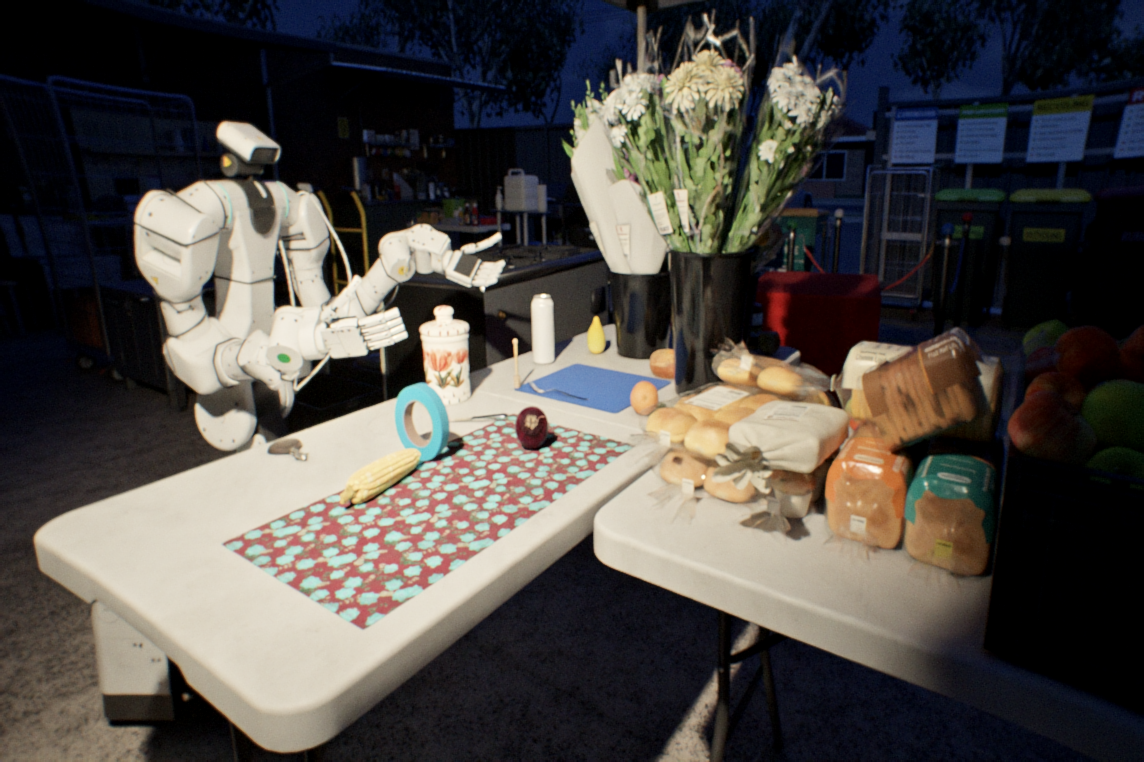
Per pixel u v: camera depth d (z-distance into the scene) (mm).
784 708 1847
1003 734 1758
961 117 6639
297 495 1199
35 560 2625
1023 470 736
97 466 3430
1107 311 5707
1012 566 762
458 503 1158
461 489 1206
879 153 7229
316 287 1979
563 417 1565
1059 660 744
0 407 4343
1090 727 728
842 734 1759
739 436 1077
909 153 6959
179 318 1576
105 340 4664
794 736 1755
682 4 3084
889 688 1914
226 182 1627
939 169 6768
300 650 808
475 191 10698
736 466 1026
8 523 2916
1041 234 5840
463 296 2597
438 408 1289
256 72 7963
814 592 911
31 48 6384
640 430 1484
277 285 8486
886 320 6594
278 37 6718
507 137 10135
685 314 1626
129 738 1784
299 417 3332
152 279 1520
